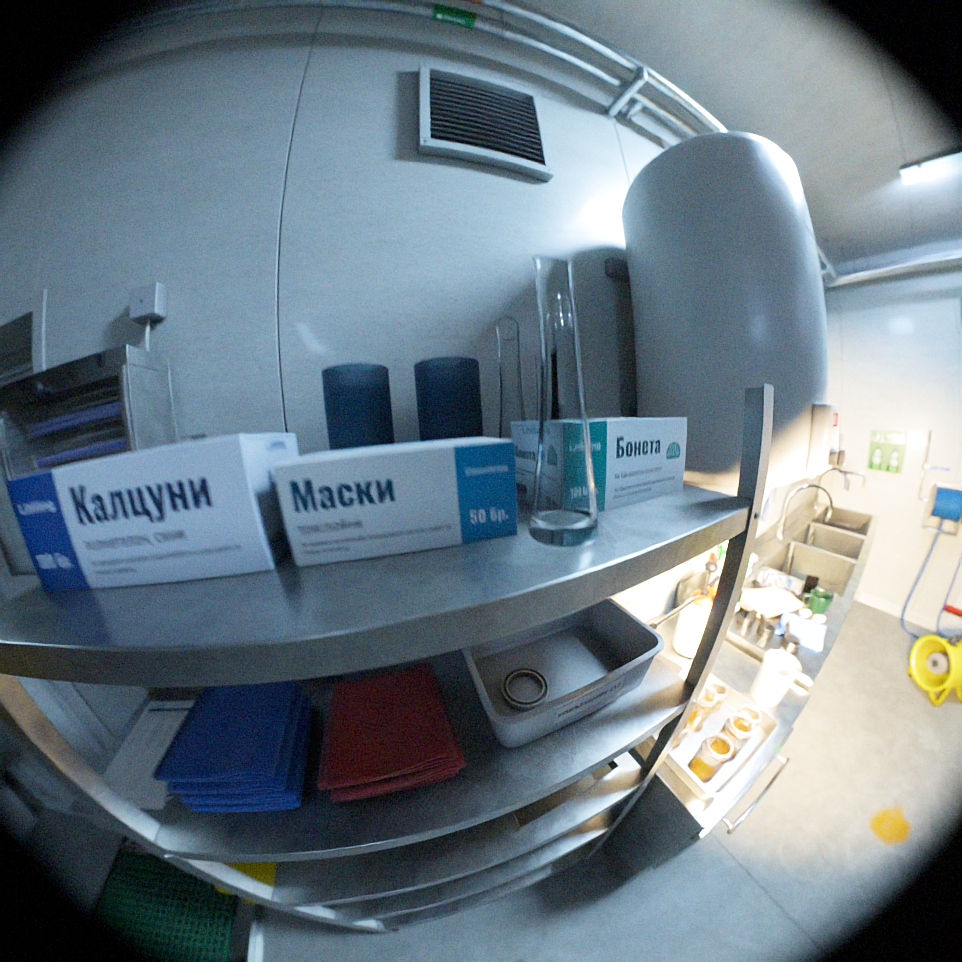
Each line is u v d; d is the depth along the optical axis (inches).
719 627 11.10
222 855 4.57
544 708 10.81
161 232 11.73
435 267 20.03
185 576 6.22
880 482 49.48
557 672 16.45
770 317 12.29
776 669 23.23
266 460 8.03
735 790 12.88
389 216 17.87
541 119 18.16
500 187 19.97
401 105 15.05
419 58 13.57
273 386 17.97
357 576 7.07
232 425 17.38
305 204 15.48
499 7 9.03
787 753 27.35
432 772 9.34
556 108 19.18
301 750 9.82
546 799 15.53
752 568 44.02
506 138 18.16
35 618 2.87
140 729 12.45
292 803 7.53
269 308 16.66
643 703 13.06
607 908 15.16
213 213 13.03
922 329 29.71
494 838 12.85
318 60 10.85
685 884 15.19
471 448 8.34
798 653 23.14
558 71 17.74
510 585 6.41
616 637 17.44
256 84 9.97
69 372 8.79
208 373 15.99
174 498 5.86
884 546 47.91
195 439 16.00
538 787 9.42
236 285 15.33
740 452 15.34
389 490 7.91
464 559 7.87
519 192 20.60
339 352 19.14
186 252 13.10
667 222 14.93
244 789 6.70
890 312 37.18
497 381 23.65
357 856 10.90
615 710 13.03
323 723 12.75
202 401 16.21
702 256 13.83
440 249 19.81
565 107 19.41
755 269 11.89
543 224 22.02
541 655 18.15
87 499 4.63
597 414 27.77
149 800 7.60
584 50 16.59
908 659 27.89
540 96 18.28
